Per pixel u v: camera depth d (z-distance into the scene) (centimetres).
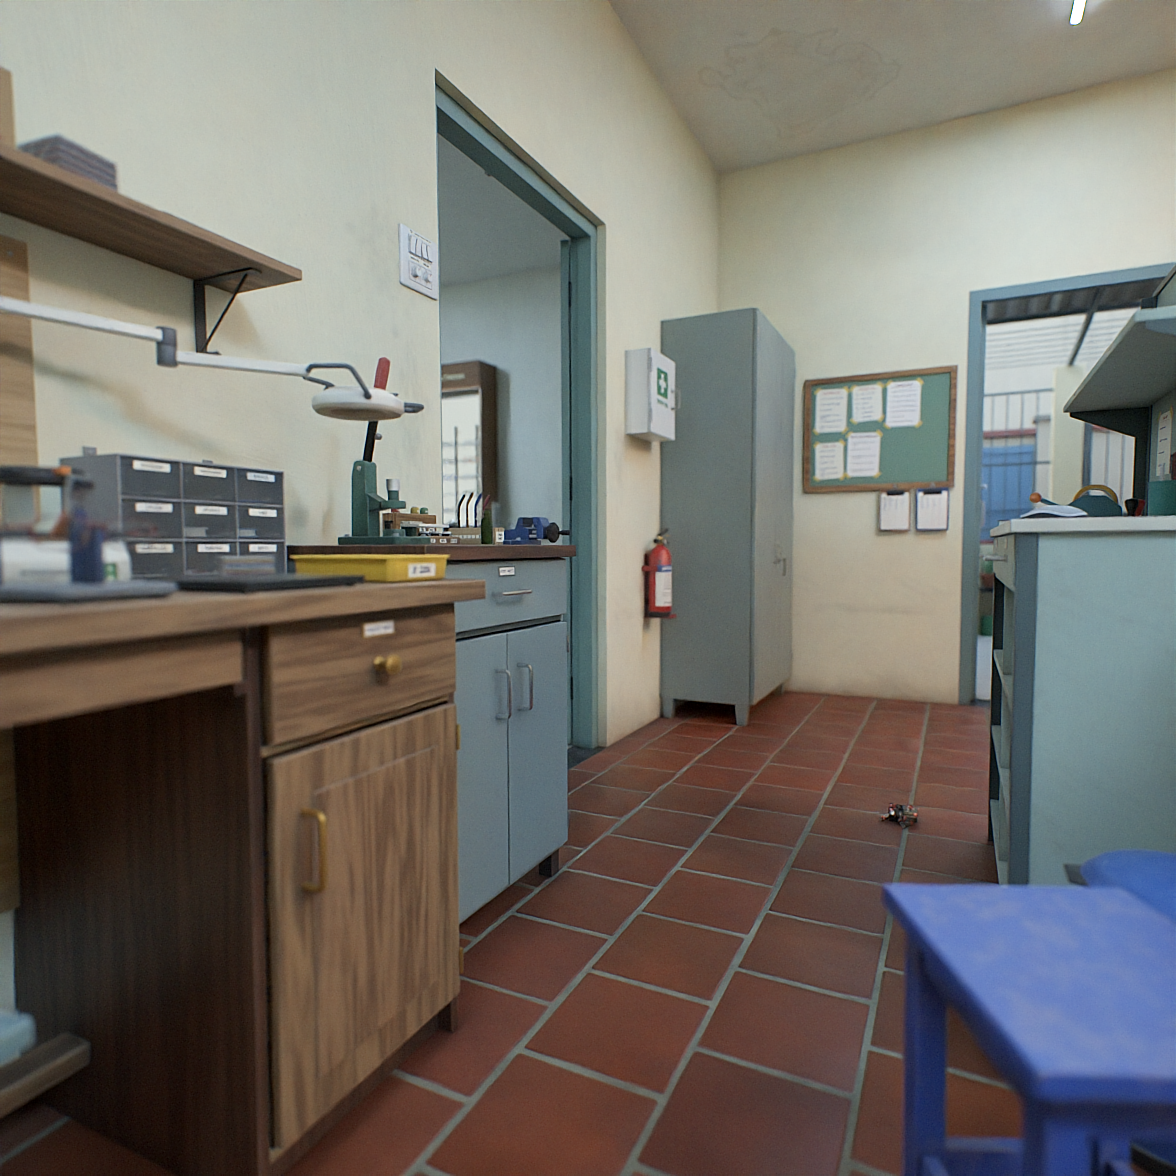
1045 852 132.6
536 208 283.2
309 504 171.1
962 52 338.7
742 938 164.5
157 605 76.5
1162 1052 60.8
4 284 115.3
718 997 143.4
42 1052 108.8
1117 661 126.5
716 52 336.9
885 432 412.2
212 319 148.3
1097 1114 61.5
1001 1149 87.6
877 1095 117.9
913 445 406.4
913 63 345.9
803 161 424.9
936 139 395.5
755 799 254.0
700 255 418.8
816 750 314.6
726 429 353.7
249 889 94.7
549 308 594.4
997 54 340.5
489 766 161.9
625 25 319.4
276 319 161.9
